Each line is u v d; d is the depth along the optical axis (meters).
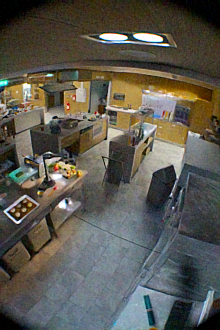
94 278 1.861
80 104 7.793
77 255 2.163
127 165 3.568
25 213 1.671
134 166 3.778
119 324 0.765
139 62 1.195
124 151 3.441
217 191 0.940
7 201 1.789
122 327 0.740
